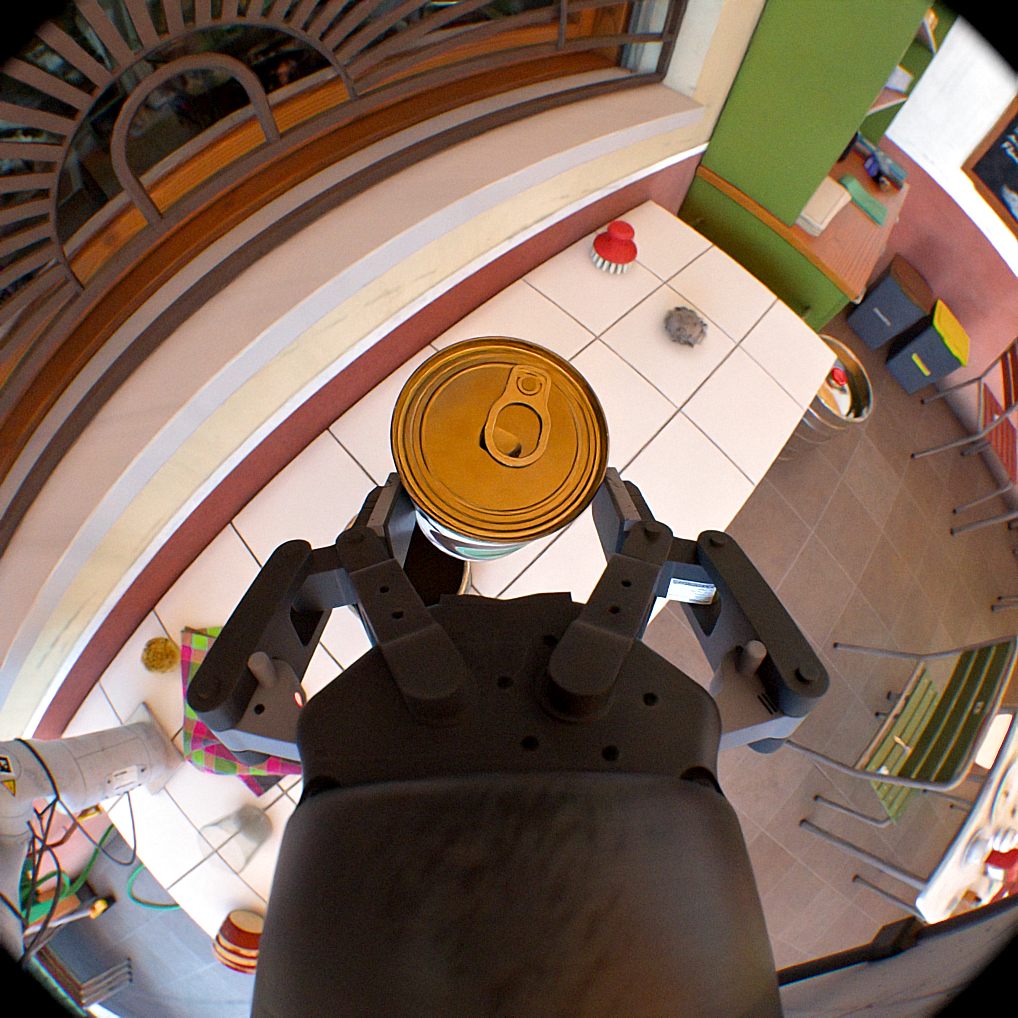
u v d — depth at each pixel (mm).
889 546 1434
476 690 76
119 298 325
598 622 83
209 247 357
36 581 261
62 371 302
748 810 1171
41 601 264
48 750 246
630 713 71
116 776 322
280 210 370
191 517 459
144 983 696
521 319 622
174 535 451
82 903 735
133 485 310
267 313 333
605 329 625
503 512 140
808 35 300
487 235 505
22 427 285
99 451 296
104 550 356
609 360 610
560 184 510
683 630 1334
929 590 1390
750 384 615
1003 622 1351
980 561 1436
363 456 561
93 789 277
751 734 74
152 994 675
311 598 115
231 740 73
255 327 329
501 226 508
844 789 1175
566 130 421
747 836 1142
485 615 94
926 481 1526
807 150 509
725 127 598
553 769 63
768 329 647
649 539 114
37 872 120
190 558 510
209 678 72
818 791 1179
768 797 1182
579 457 148
